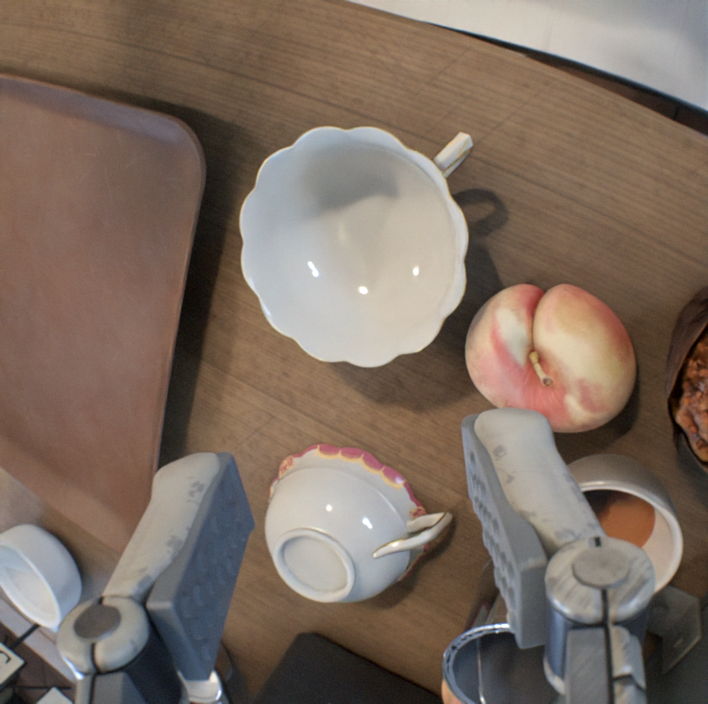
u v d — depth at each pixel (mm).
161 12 308
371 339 288
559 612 59
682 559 301
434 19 327
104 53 331
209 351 373
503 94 262
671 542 248
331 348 287
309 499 334
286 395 362
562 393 262
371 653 411
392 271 301
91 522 459
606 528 283
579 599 56
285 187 281
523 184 273
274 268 294
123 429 421
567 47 306
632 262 266
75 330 408
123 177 350
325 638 423
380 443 348
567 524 68
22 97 357
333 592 338
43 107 355
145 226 355
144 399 403
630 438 293
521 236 281
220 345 368
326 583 339
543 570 64
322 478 341
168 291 364
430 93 274
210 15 299
